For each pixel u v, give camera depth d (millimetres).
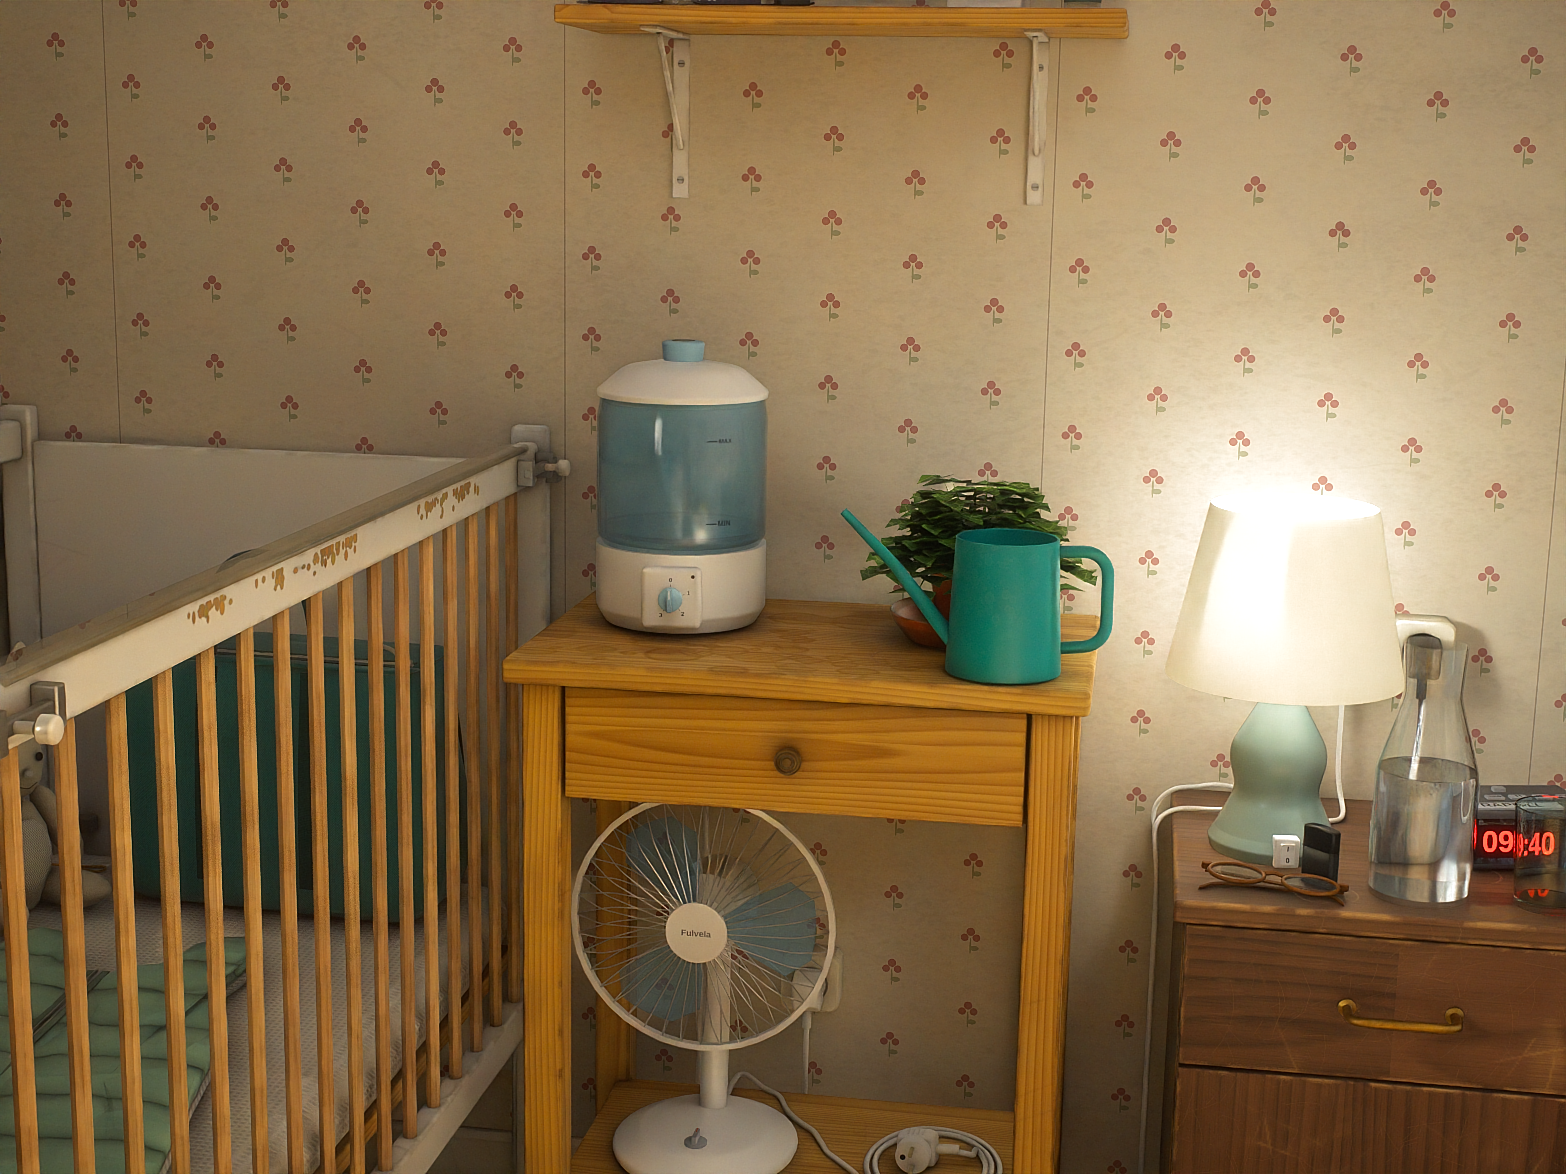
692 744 2081
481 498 2189
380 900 1978
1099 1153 2479
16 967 1328
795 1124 2373
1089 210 2281
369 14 2368
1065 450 2333
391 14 2364
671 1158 2227
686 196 2345
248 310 2455
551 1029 2160
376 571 1918
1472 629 2298
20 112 2455
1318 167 2235
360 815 2275
